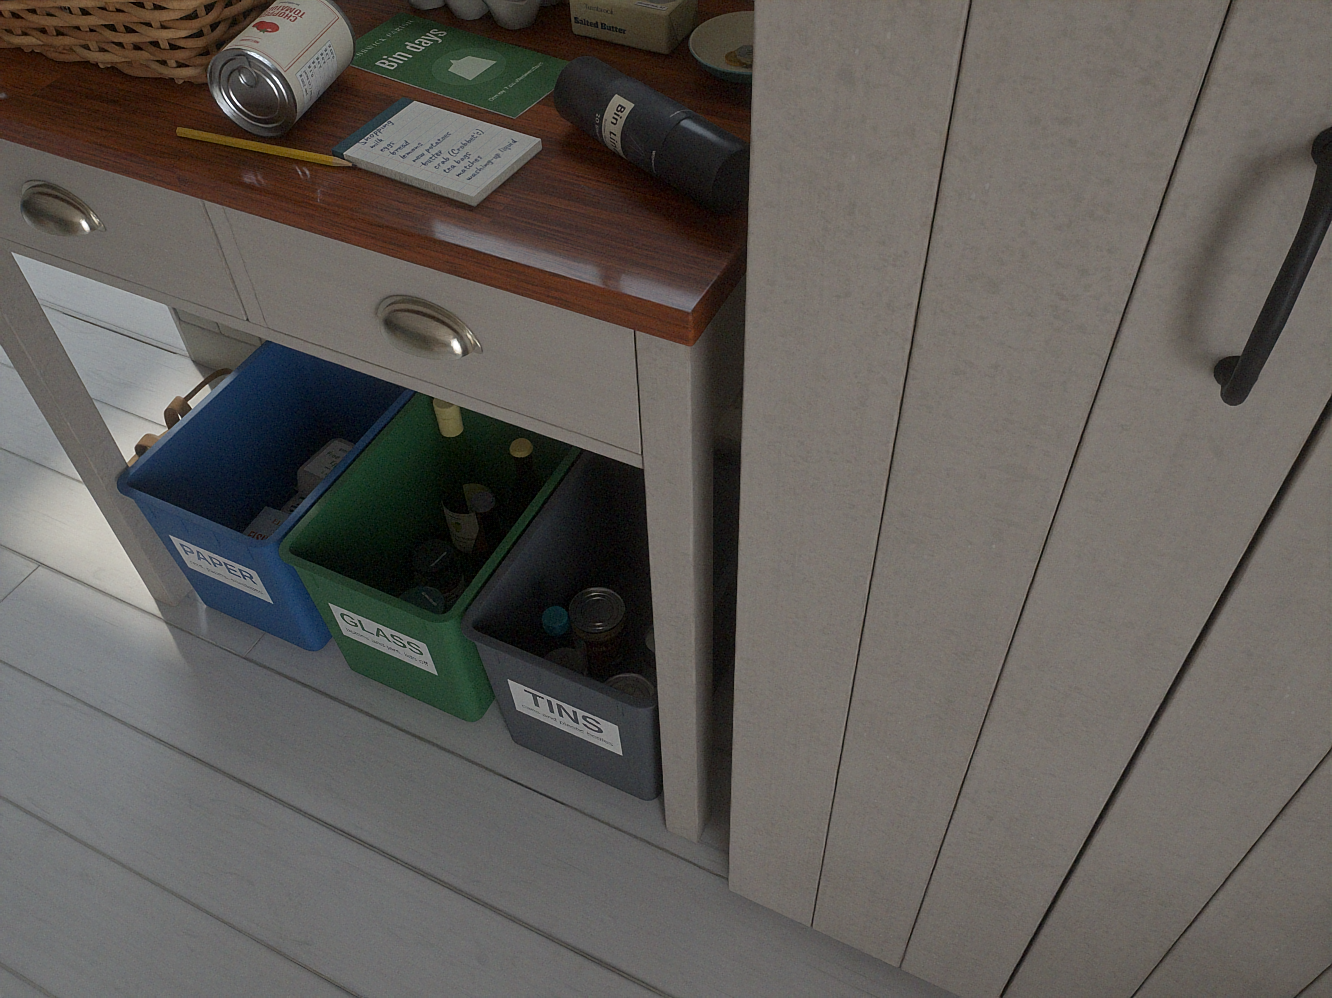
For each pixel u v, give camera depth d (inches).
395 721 61.67
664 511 38.57
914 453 28.68
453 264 33.56
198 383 80.13
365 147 36.02
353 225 34.39
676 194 34.42
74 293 87.34
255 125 37.18
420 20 42.22
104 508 61.29
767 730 41.59
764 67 23.15
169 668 64.38
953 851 41.55
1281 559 25.80
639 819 57.50
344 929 54.27
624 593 66.63
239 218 38.21
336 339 40.54
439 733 61.10
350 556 61.11
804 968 52.42
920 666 34.72
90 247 43.77
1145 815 34.77
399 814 58.08
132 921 54.83
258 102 36.46
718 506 60.77
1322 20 18.13
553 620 54.31
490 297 35.19
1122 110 20.51
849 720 38.63
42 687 63.80
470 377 38.50
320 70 37.01
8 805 59.07
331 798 58.78
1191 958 39.24
